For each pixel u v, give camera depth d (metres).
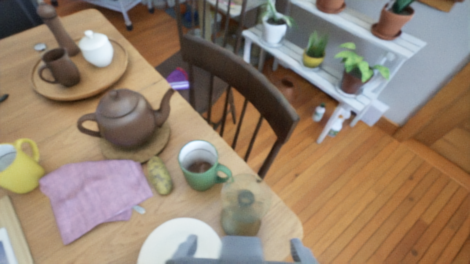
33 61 0.822
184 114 0.669
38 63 0.766
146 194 0.537
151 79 0.754
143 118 0.526
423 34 1.114
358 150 1.458
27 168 0.516
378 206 1.263
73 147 0.617
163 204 0.526
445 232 1.182
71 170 0.563
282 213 0.508
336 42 1.481
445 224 1.203
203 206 0.521
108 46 0.715
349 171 1.381
